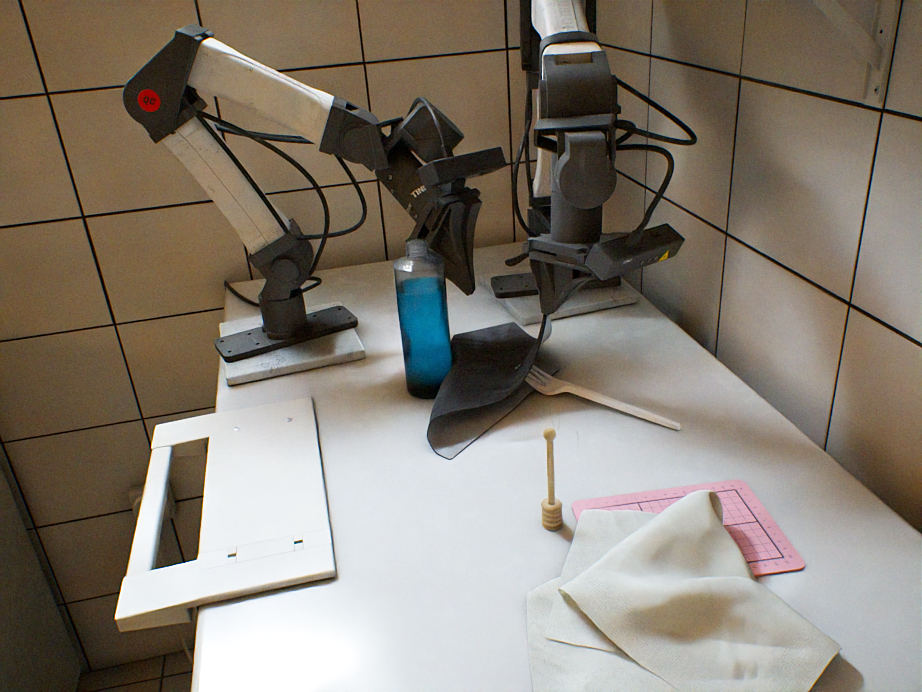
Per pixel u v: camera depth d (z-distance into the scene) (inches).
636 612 24.67
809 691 22.91
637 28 47.63
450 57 53.54
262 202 41.39
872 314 31.70
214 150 39.70
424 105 39.77
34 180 50.79
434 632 25.80
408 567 28.60
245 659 25.31
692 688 23.15
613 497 31.26
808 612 25.53
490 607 26.62
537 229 46.11
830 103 32.11
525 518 30.61
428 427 35.16
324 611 26.94
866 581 26.57
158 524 31.57
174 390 59.16
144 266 54.74
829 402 35.35
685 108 43.57
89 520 62.15
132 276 54.84
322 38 51.18
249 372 41.80
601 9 52.21
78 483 60.57
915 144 28.12
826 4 27.53
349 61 52.16
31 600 58.49
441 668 24.49
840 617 25.27
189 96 40.02
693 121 42.95
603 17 52.11
